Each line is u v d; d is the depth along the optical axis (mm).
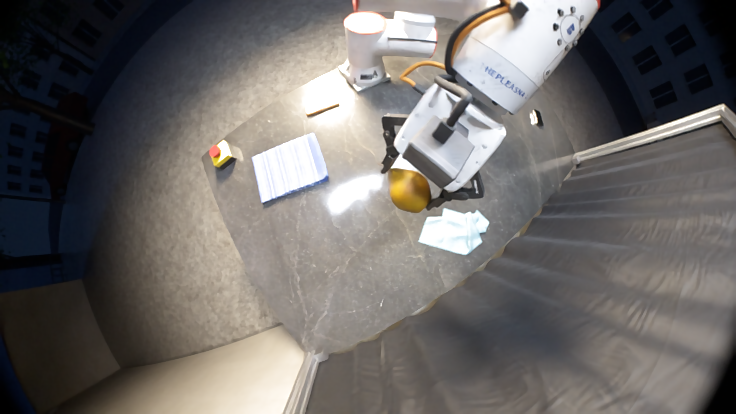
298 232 557
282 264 551
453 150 123
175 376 718
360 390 328
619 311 88
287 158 559
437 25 1404
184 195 1299
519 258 463
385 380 339
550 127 583
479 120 135
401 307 544
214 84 1363
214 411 354
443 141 121
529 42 66
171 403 360
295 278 549
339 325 540
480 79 110
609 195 273
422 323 486
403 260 552
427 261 552
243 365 750
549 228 450
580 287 203
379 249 554
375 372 383
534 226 527
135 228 1278
